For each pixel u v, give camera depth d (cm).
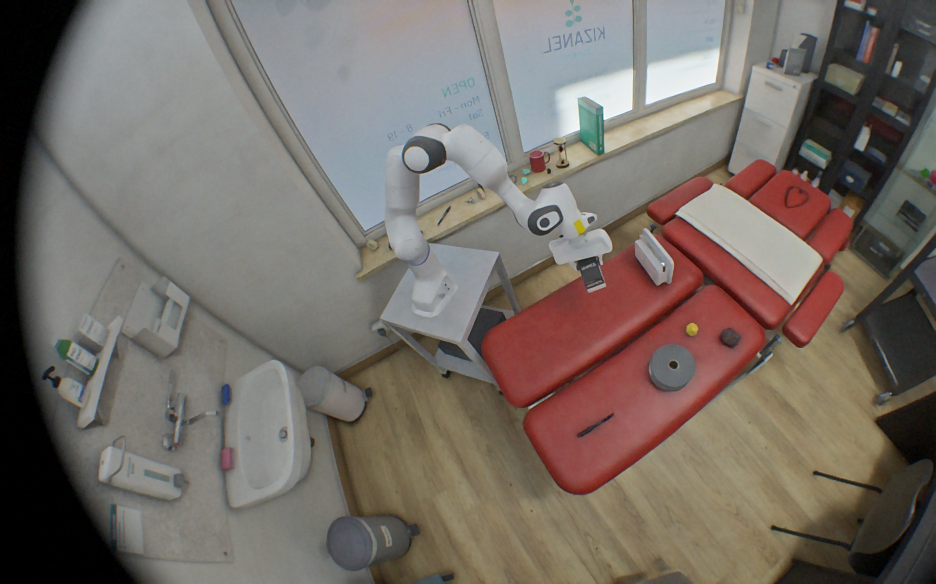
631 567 95.3
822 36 148.6
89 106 31.8
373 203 141.9
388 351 184.1
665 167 217.2
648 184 219.2
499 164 82.5
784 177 146.4
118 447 30.4
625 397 94.3
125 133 46.1
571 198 93.6
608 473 80.2
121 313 50.6
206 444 64.6
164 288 72.6
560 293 125.6
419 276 111.6
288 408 83.3
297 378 147.2
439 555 107.0
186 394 67.3
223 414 81.3
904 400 102.2
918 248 131.0
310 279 125.4
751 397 136.4
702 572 86.2
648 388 94.8
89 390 26.7
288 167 96.8
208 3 51.4
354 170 126.6
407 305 120.9
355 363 174.7
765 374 142.2
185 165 67.1
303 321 135.9
